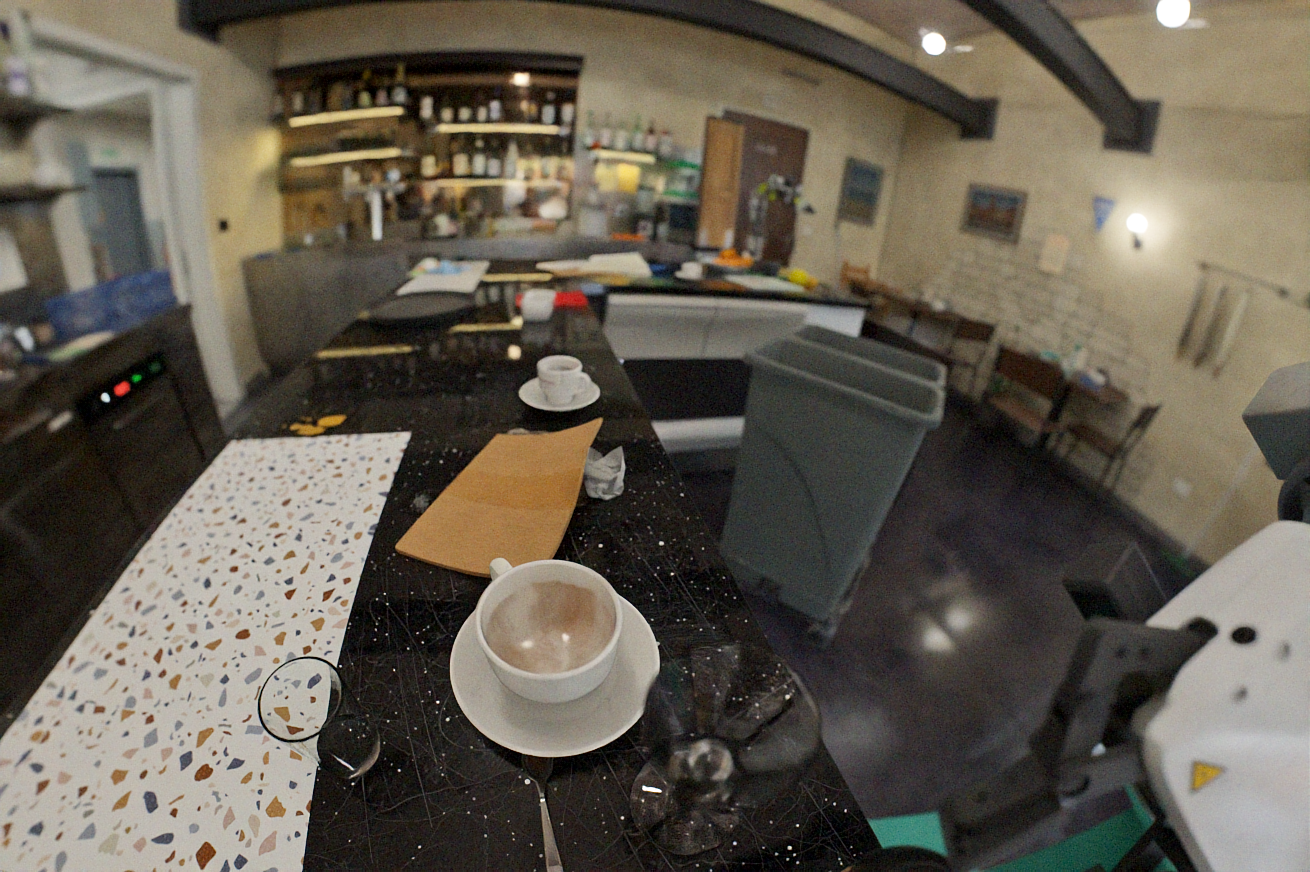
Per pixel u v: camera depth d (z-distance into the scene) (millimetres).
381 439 477
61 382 555
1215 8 860
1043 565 1627
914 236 3798
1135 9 1254
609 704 239
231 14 1124
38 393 484
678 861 163
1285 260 953
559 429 552
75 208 1224
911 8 2477
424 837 151
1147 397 1873
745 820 185
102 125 2026
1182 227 1483
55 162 1007
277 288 2265
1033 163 2423
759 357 1059
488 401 599
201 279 1738
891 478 963
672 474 491
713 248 3027
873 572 1598
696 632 307
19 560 395
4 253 513
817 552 1163
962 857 77
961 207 3197
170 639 188
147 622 189
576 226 3323
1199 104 1157
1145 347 1861
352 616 266
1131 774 61
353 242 2586
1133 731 70
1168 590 1391
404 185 2604
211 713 161
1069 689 84
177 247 1606
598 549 376
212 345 1936
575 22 2504
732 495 1289
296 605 257
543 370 569
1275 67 724
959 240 3290
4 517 374
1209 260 1364
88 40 581
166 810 102
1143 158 1605
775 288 1682
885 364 1358
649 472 490
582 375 580
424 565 327
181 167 1396
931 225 3569
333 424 492
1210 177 1237
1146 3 1157
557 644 268
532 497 406
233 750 149
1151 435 1852
